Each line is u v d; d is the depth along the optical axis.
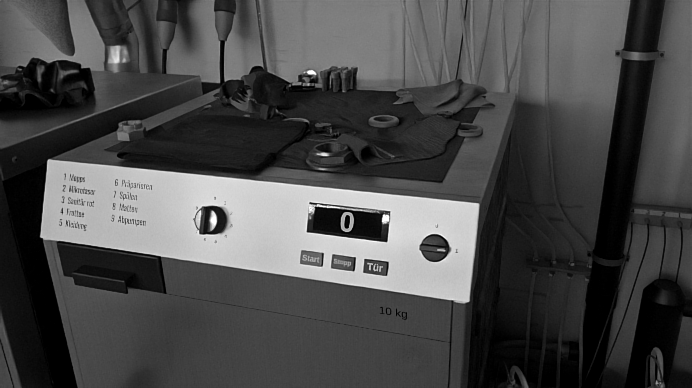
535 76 1.630
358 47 1.754
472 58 1.538
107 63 1.819
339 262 0.840
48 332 1.220
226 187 0.899
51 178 0.994
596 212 1.712
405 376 0.867
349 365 0.892
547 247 1.796
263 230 0.880
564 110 1.639
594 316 1.712
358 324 0.859
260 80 1.292
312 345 0.900
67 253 0.986
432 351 0.837
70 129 1.218
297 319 0.891
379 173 0.899
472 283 0.792
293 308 0.886
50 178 0.995
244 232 0.889
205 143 1.025
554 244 1.786
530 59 1.618
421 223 0.811
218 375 0.985
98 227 0.965
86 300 1.019
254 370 0.956
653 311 1.516
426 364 0.848
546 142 1.685
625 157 1.526
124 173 0.953
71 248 0.979
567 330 1.874
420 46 1.697
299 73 1.841
